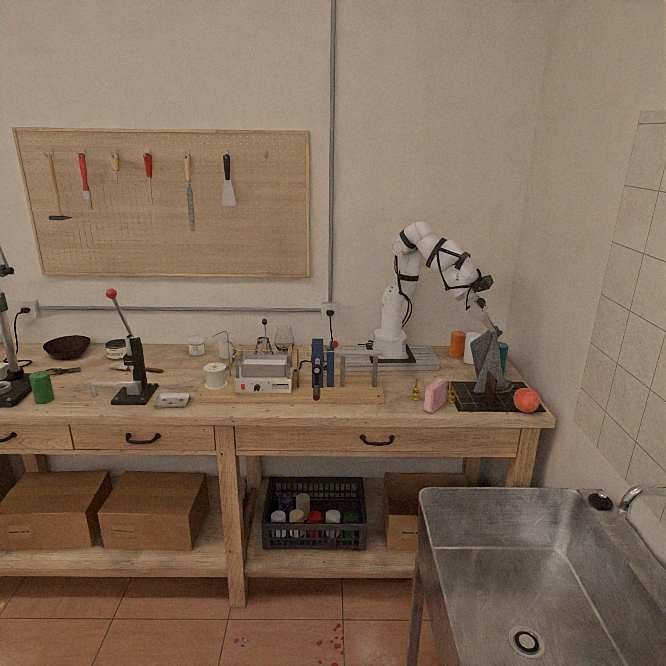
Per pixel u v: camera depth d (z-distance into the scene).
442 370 2.004
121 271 2.110
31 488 2.102
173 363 2.038
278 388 1.768
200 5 1.778
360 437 1.722
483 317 1.785
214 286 2.156
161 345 2.211
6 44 1.820
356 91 1.880
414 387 1.777
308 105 1.897
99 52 1.830
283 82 1.868
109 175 1.968
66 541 2.021
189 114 1.907
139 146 1.930
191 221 1.984
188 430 1.714
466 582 1.341
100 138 1.919
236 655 1.832
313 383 1.805
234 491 1.805
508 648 1.169
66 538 2.016
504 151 1.960
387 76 1.862
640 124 1.267
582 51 1.573
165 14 1.787
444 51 1.833
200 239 2.062
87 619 1.962
